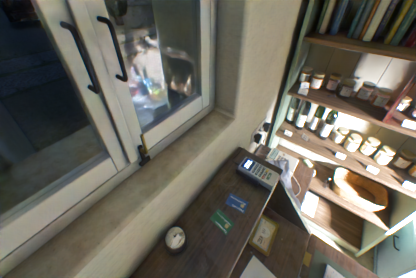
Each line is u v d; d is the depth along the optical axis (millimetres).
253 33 650
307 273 823
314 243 914
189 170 642
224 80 751
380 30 928
